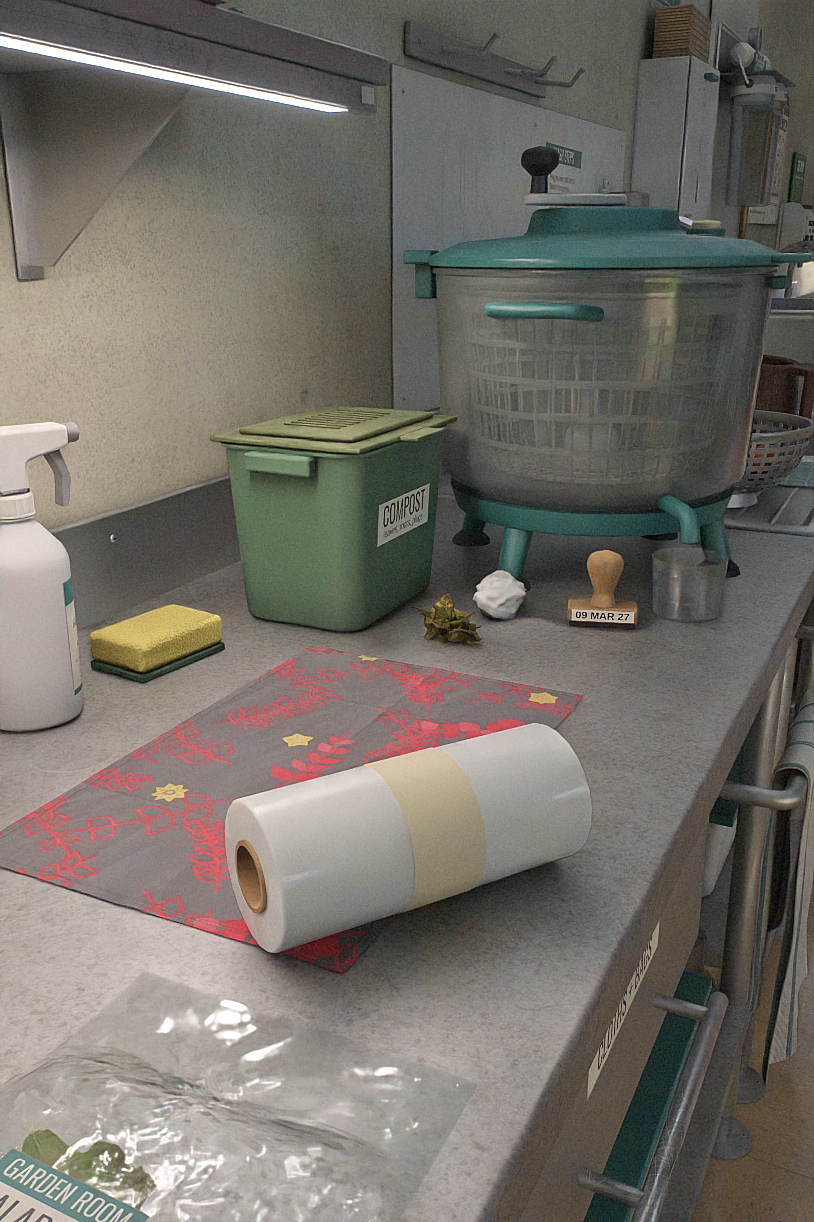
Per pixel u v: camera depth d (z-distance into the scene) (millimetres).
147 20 690
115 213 1040
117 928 592
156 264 1101
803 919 1074
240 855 575
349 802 560
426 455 1088
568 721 844
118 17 675
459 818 576
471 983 547
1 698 819
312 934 549
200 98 1127
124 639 925
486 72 1703
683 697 888
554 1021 521
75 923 597
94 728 836
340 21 1339
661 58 2405
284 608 1052
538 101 1940
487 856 586
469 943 578
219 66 762
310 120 1310
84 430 1042
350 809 557
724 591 1156
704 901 1773
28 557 792
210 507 1215
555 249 1026
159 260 1104
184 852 664
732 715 854
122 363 1076
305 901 534
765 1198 1522
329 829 547
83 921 599
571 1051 505
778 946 2056
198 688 910
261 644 1009
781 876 1116
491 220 1820
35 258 944
